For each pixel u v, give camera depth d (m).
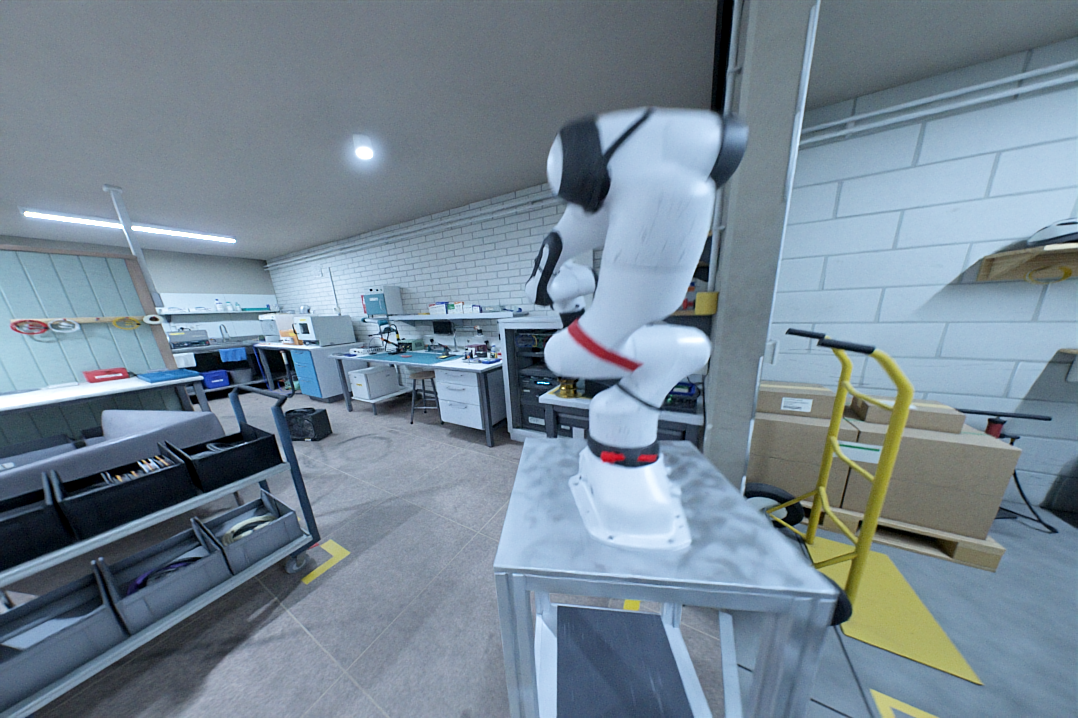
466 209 2.492
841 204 1.426
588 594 0.381
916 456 1.096
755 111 0.632
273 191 2.069
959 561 1.088
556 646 0.775
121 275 1.936
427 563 1.184
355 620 0.974
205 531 1.098
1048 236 1.075
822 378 1.623
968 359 1.353
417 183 2.031
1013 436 1.263
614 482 0.448
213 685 0.815
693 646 0.863
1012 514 1.308
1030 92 1.116
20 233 2.770
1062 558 1.097
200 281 3.925
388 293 3.033
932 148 1.257
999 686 0.750
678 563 0.379
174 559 1.086
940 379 1.410
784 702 0.385
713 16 0.921
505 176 1.977
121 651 0.787
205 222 2.665
